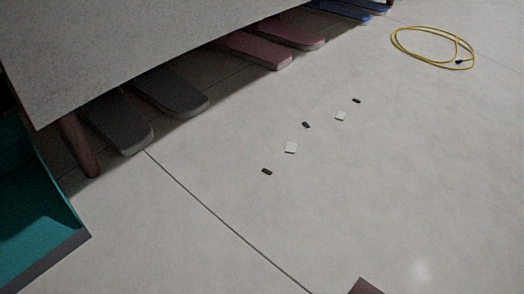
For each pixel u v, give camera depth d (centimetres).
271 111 56.3
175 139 51.0
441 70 68.6
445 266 35.1
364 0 95.9
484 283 33.0
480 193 43.1
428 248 37.0
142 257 36.1
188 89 58.0
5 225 37.3
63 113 31.4
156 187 43.9
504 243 36.7
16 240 35.8
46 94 28.8
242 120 54.5
